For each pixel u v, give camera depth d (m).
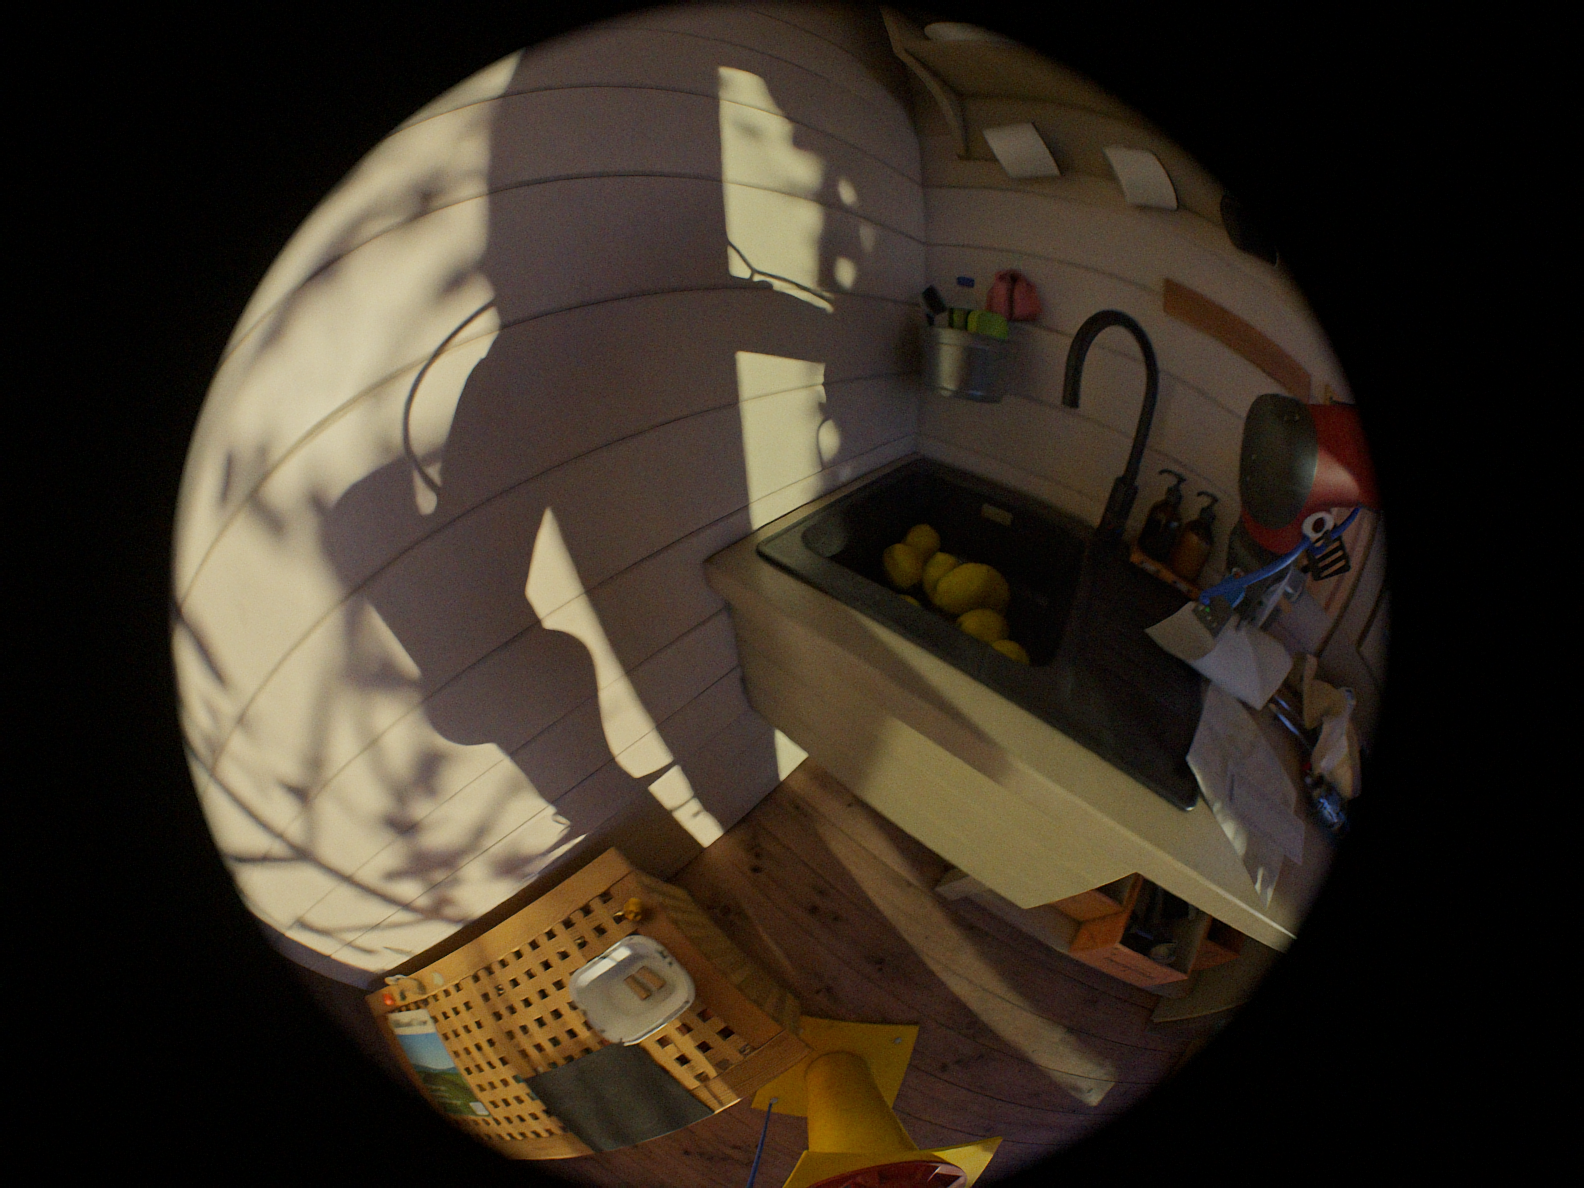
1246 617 0.177
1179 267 0.150
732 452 0.441
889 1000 0.596
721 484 0.453
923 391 0.680
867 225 0.367
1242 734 0.193
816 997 0.627
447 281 0.131
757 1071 0.255
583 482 0.324
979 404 0.610
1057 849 0.293
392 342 0.125
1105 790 0.218
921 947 0.705
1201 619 0.192
